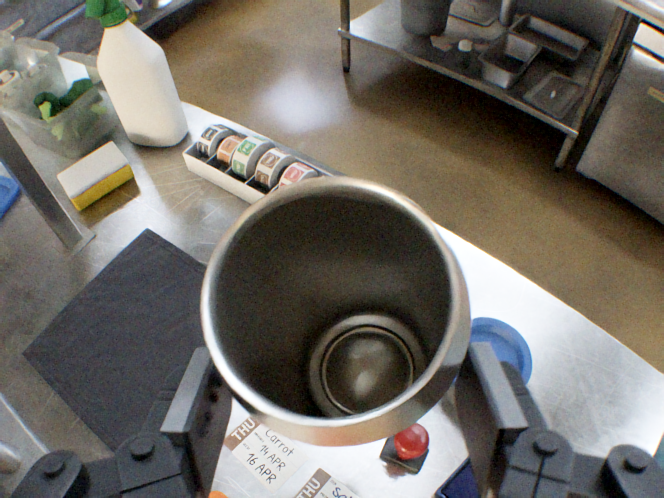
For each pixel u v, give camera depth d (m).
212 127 0.600
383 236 0.149
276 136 1.887
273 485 0.468
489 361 0.115
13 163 0.453
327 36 2.179
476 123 1.847
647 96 1.167
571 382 0.480
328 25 2.226
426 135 1.831
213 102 2.019
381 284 0.207
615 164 1.465
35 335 0.559
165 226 0.603
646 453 0.082
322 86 2.002
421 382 0.098
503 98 1.598
